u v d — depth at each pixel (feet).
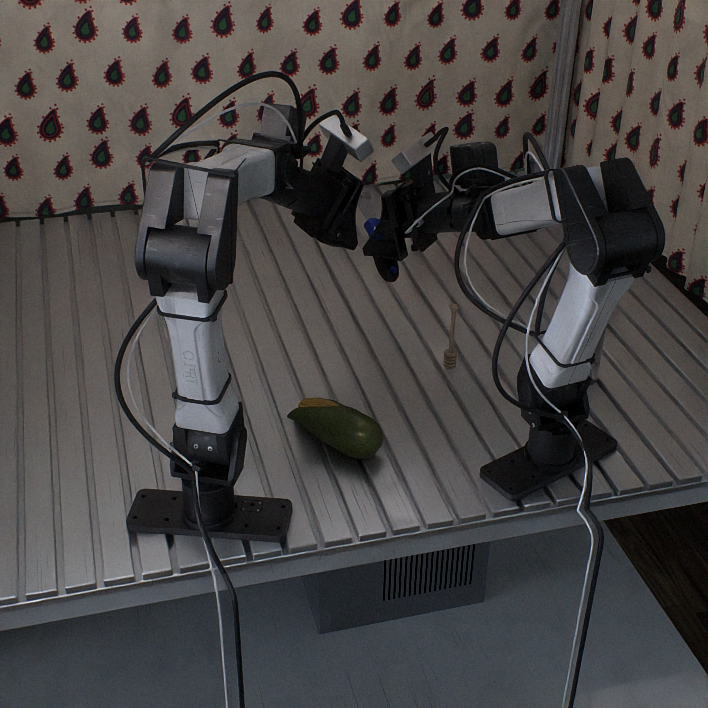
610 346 5.556
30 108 6.349
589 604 4.560
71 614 4.189
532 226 4.338
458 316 5.784
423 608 6.617
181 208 3.743
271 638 6.464
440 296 5.962
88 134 6.588
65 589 4.073
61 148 6.556
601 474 4.743
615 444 4.807
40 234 6.543
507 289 6.040
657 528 8.456
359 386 5.265
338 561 4.425
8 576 4.109
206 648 6.392
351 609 6.448
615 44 6.515
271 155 4.180
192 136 6.751
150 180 3.652
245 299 5.899
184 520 4.325
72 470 4.645
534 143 4.227
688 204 5.995
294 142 4.380
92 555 4.211
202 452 4.169
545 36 7.012
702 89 5.703
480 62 6.959
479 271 6.212
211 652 6.367
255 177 4.093
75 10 6.173
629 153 6.563
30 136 6.437
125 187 6.821
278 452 4.773
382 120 6.996
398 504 4.493
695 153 5.842
